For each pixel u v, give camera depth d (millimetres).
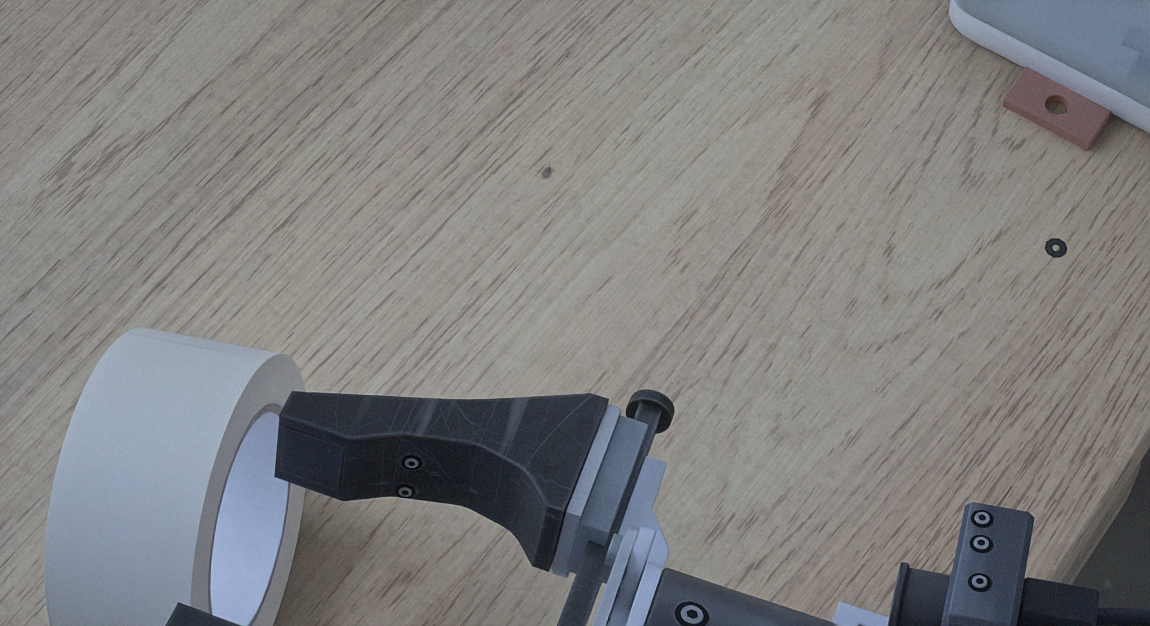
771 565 712
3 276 790
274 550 700
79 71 843
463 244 789
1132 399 741
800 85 824
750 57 833
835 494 726
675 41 838
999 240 781
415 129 819
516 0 853
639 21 845
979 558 436
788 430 741
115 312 779
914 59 829
